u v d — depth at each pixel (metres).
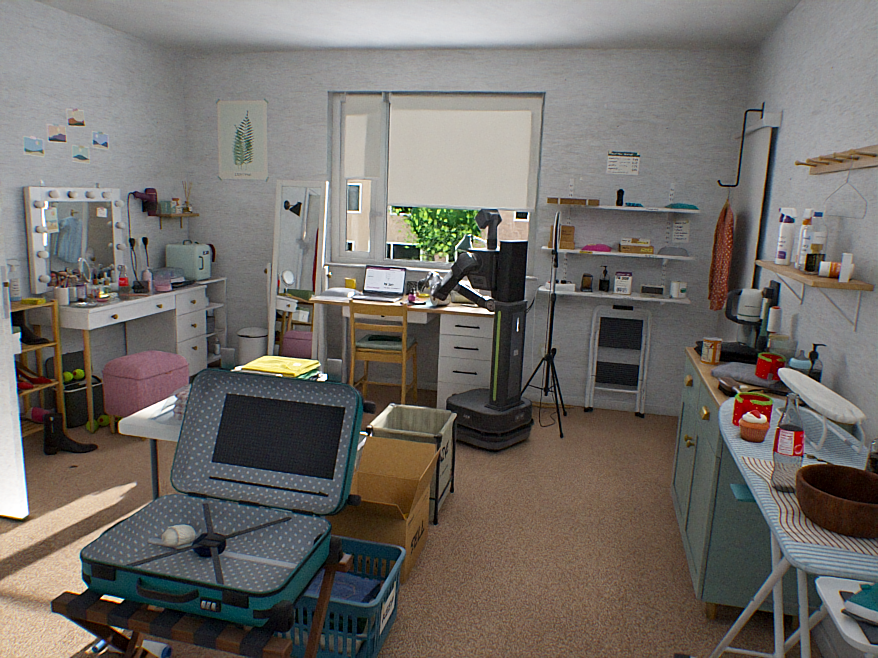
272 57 4.926
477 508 3.178
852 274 2.273
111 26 4.281
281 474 1.924
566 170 4.582
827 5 2.756
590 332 4.739
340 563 1.759
